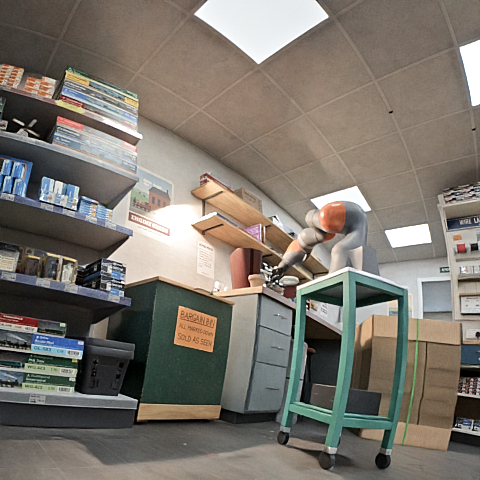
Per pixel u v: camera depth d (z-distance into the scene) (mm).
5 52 1329
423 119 676
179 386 1368
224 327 1471
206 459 864
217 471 755
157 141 1901
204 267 2081
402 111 746
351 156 1398
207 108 1582
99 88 1278
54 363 1079
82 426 1127
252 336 1444
